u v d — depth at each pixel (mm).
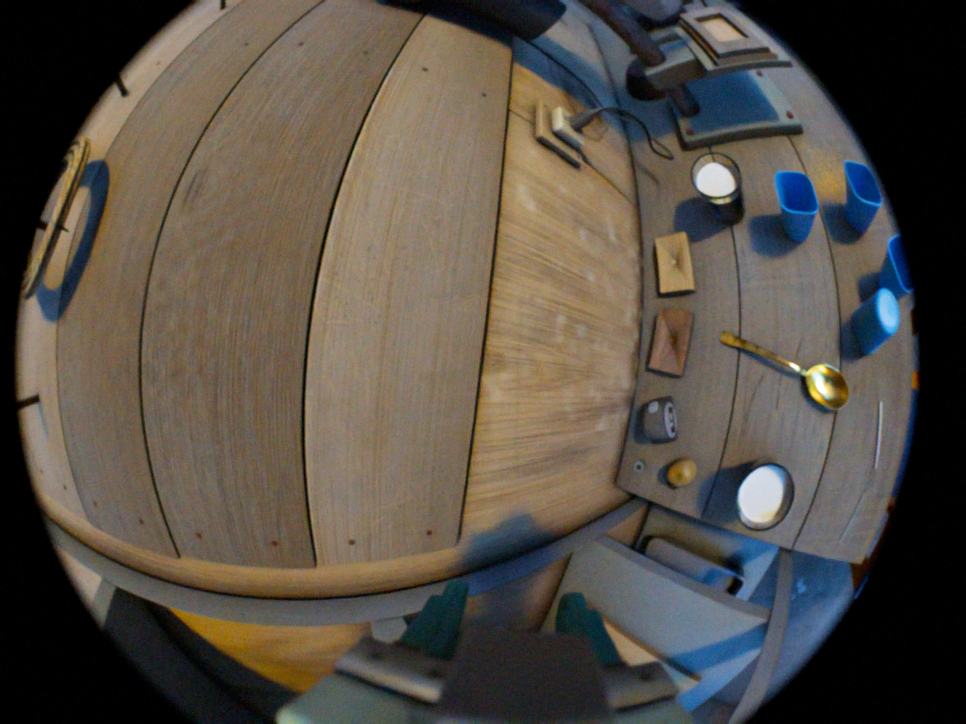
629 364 420
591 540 349
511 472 303
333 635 200
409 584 249
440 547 242
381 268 194
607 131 375
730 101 160
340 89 147
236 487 147
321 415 181
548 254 303
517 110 265
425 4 149
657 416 332
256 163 131
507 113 258
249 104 109
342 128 159
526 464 314
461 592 108
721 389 293
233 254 137
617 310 388
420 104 186
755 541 286
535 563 301
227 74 80
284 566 164
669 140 326
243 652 130
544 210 296
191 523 122
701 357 326
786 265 188
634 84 323
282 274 158
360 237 183
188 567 121
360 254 185
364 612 188
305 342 173
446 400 231
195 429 131
